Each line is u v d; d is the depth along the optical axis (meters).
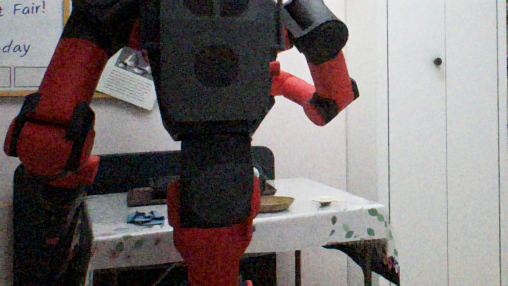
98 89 2.327
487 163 2.838
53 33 2.265
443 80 2.727
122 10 1.282
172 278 2.383
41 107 1.168
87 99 1.229
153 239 1.594
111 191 2.293
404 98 2.628
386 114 2.582
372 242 2.016
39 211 2.178
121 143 2.384
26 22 2.224
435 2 2.714
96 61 1.260
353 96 1.671
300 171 2.738
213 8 1.247
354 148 2.761
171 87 1.219
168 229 1.618
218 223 1.154
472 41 2.808
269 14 1.287
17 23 2.210
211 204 1.156
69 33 1.256
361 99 2.696
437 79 2.712
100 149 2.348
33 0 2.235
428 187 2.679
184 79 1.227
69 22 1.275
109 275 1.570
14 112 2.214
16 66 2.206
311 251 2.757
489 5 2.859
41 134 1.176
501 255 2.866
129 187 2.323
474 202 2.798
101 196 2.139
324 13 1.458
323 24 1.429
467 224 2.777
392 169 2.594
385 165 2.576
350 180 2.800
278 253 2.682
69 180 1.421
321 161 2.787
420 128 2.665
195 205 1.145
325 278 2.787
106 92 2.340
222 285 1.446
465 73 2.786
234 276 1.448
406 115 2.632
